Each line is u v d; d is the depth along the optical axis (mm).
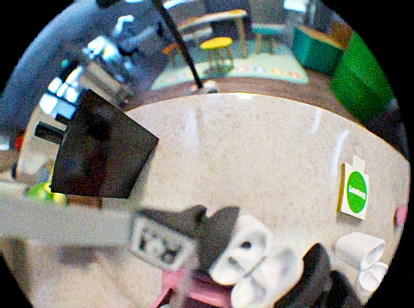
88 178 76
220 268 51
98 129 67
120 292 106
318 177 65
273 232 73
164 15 156
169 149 125
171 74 1091
